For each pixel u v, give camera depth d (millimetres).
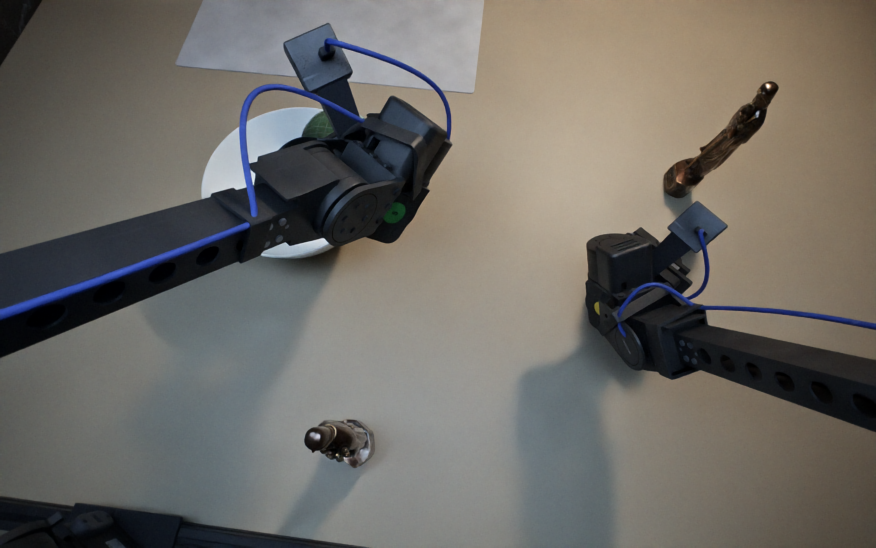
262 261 712
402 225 436
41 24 907
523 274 704
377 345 662
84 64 867
